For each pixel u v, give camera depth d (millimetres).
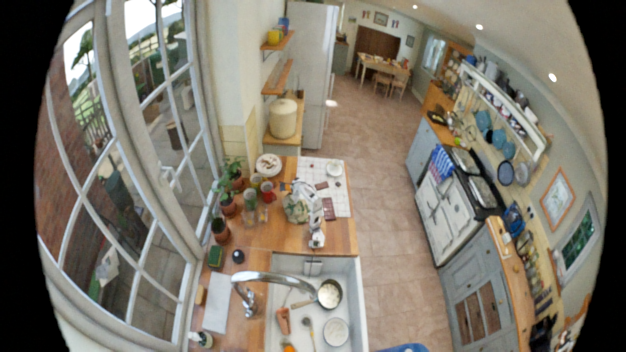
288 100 1533
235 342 641
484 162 1759
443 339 1367
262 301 794
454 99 3677
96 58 128
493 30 857
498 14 514
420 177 2592
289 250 988
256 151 1341
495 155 1562
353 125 3651
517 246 1016
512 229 1115
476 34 1511
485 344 876
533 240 833
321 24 1822
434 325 1484
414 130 4013
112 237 271
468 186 1551
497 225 1173
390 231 2223
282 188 1005
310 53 2045
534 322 502
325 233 1085
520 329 538
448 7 1234
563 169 498
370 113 4120
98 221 214
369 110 4213
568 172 422
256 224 1054
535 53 420
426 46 4792
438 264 1855
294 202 1084
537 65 519
